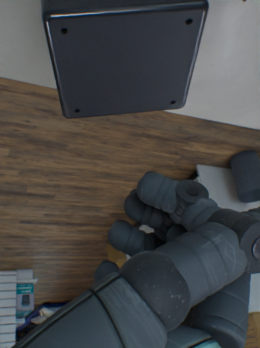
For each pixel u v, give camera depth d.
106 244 3.638
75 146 2.096
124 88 0.283
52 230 3.140
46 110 1.799
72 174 2.365
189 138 2.176
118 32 0.238
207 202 0.155
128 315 0.096
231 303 0.121
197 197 0.157
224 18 0.319
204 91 0.397
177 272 0.106
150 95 0.294
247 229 0.115
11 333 3.658
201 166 2.466
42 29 0.305
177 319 0.104
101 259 4.049
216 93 0.403
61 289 4.981
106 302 0.098
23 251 3.494
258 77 0.390
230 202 2.422
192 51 0.260
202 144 2.253
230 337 0.114
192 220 0.153
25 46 0.317
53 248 3.534
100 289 0.103
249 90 0.406
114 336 0.093
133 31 0.239
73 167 2.292
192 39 0.251
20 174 2.284
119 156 2.249
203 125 2.080
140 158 2.302
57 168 2.278
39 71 0.343
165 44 0.251
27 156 2.123
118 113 0.308
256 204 2.517
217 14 0.314
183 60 0.266
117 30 0.236
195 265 0.108
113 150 2.182
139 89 0.286
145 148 2.209
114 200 2.785
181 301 0.104
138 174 2.479
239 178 2.334
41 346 0.093
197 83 0.385
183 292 0.104
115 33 0.238
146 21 0.233
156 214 0.175
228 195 2.445
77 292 5.261
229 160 2.473
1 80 1.598
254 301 2.129
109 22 0.230
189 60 0.267
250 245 0.116
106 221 3.124
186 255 0.109
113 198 2.752
